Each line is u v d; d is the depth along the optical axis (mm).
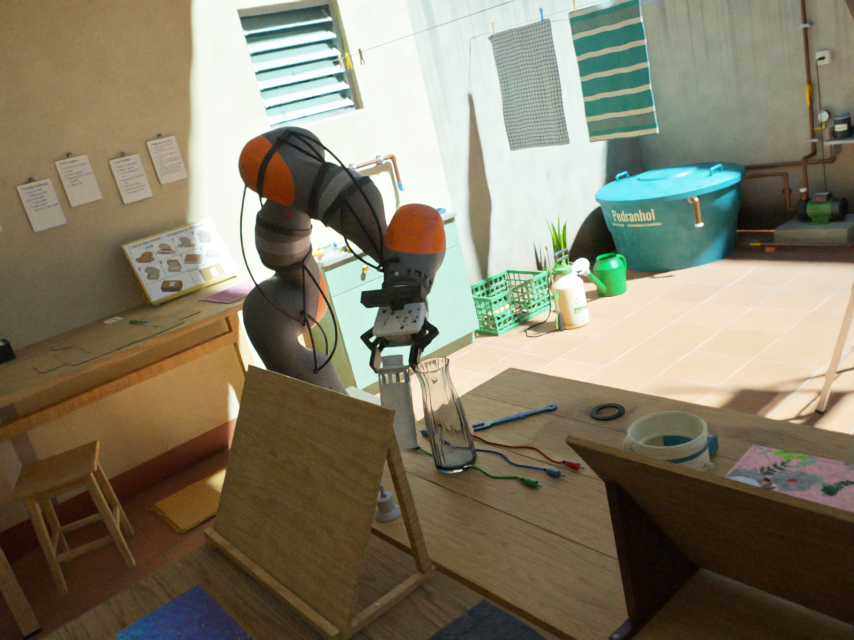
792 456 1125
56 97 3066
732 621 849
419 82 4238
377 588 1066
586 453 784
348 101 4029
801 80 4536
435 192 4394
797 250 4524
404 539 1169
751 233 5101
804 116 4603
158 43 3304
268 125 3680
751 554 769
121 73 3218
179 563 1258
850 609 745
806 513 595
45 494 2680
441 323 4093
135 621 1127
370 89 4035
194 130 3448
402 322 1372
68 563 2975
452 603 997
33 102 3014
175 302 3211
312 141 1646
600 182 5347
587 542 1052
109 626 1131
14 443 3098
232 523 1248
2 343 2867
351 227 1539
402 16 4118
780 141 4777
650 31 5184
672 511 792
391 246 1461
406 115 4204
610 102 3858
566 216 5150
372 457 980
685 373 3288
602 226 5411
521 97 4311
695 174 4665
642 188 4690
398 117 4171
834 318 3460
